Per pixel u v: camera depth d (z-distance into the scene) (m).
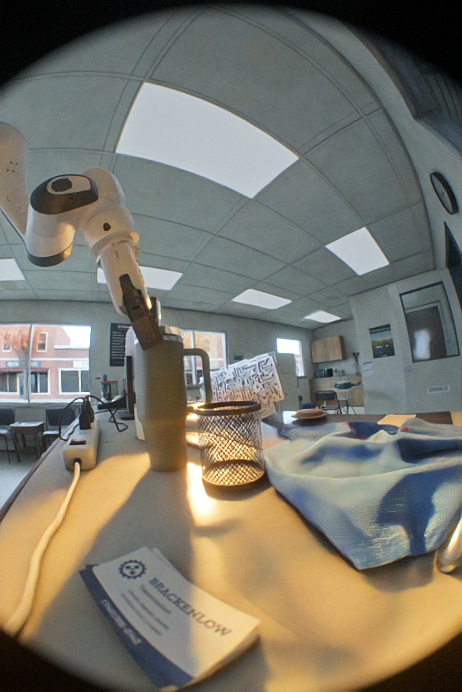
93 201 0.193
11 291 1.834
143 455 0.313
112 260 0.224
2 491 0.800
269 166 1.059
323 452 0.218
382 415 0.396
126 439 0.411
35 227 0.157
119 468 0.246
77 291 2.545
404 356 1.908
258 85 0.386
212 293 3.453
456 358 1.322
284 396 0.544
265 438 0.385
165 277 2.692
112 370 3.113
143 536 0.111
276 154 0.940
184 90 0.396
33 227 0.156
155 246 1.973
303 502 0.129
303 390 5.988
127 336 0.982
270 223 1.770
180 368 0.282
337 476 0.167
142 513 0.144
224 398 0.646
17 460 1.559
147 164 0.930
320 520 0.105
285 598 0.053
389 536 0.066
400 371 2.891
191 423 0.365
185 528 0.128
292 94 0.426
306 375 6.177
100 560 0.071
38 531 0.072
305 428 0.366
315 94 0.391
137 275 0.238
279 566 0.080
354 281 3.063
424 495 0.083
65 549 0.068
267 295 3.680
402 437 0.178
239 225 1.793
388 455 0.151
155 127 0.631
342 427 0.306
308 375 6.243
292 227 1.823
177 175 1.097
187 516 0.146
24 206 0.165
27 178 0.549
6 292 1.791
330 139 0.728
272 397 0.558
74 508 0.125
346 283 3.163
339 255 2.293
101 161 0.766
